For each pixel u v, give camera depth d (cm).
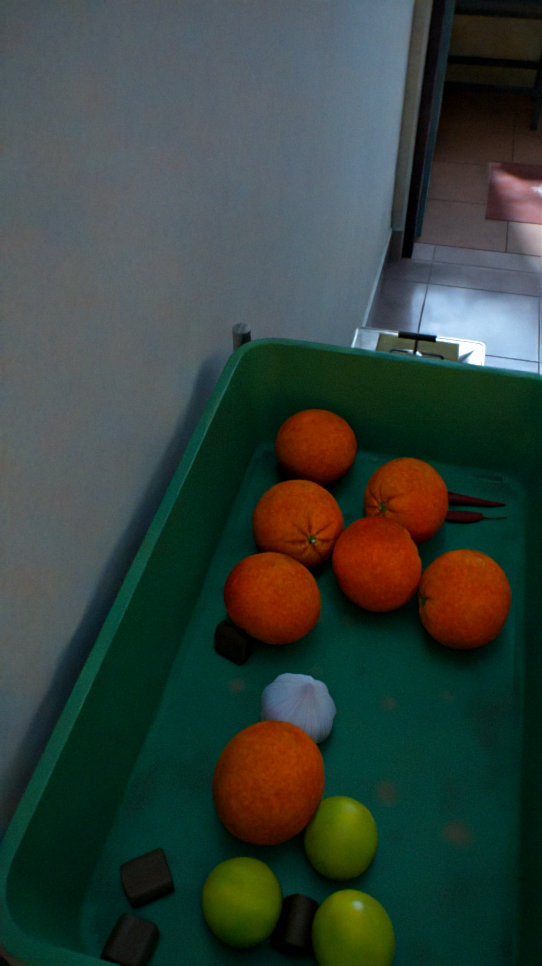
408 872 44.3
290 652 54.4
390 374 62.9
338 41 97.3
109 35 38.0
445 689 52.3
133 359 48.0
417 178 214.9
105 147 39.5
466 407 63.1
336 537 56.8
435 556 60.3
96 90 37.6
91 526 45.9
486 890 43.6
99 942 41.9
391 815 46.5
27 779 43.1
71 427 41.1
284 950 41.0
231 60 57.1
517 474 65.2
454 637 51.1
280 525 55.4
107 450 46.4
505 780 48.0
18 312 34.0
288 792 41.5
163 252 50.0
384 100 157.2
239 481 64.9
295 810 41.6
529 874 42.4
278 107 73.1
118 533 50.5
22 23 30.7
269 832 41.7
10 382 34.3
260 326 81.2
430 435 65.5
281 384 65.9
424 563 59.8
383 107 157.6
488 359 197.3
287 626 50.7
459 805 46.9
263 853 45.1
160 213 48.4
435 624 51.5
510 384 60.9
